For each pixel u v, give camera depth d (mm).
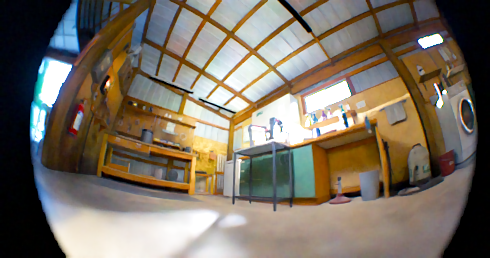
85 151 985
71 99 485
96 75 841
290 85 3111
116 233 260
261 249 451
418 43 810
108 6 979
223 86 3395
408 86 1095
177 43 2419
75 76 446
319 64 2571
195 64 2984
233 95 3921
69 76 356
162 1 1434
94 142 1301
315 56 2443
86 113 905
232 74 3225
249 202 2201
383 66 1571
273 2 1614
